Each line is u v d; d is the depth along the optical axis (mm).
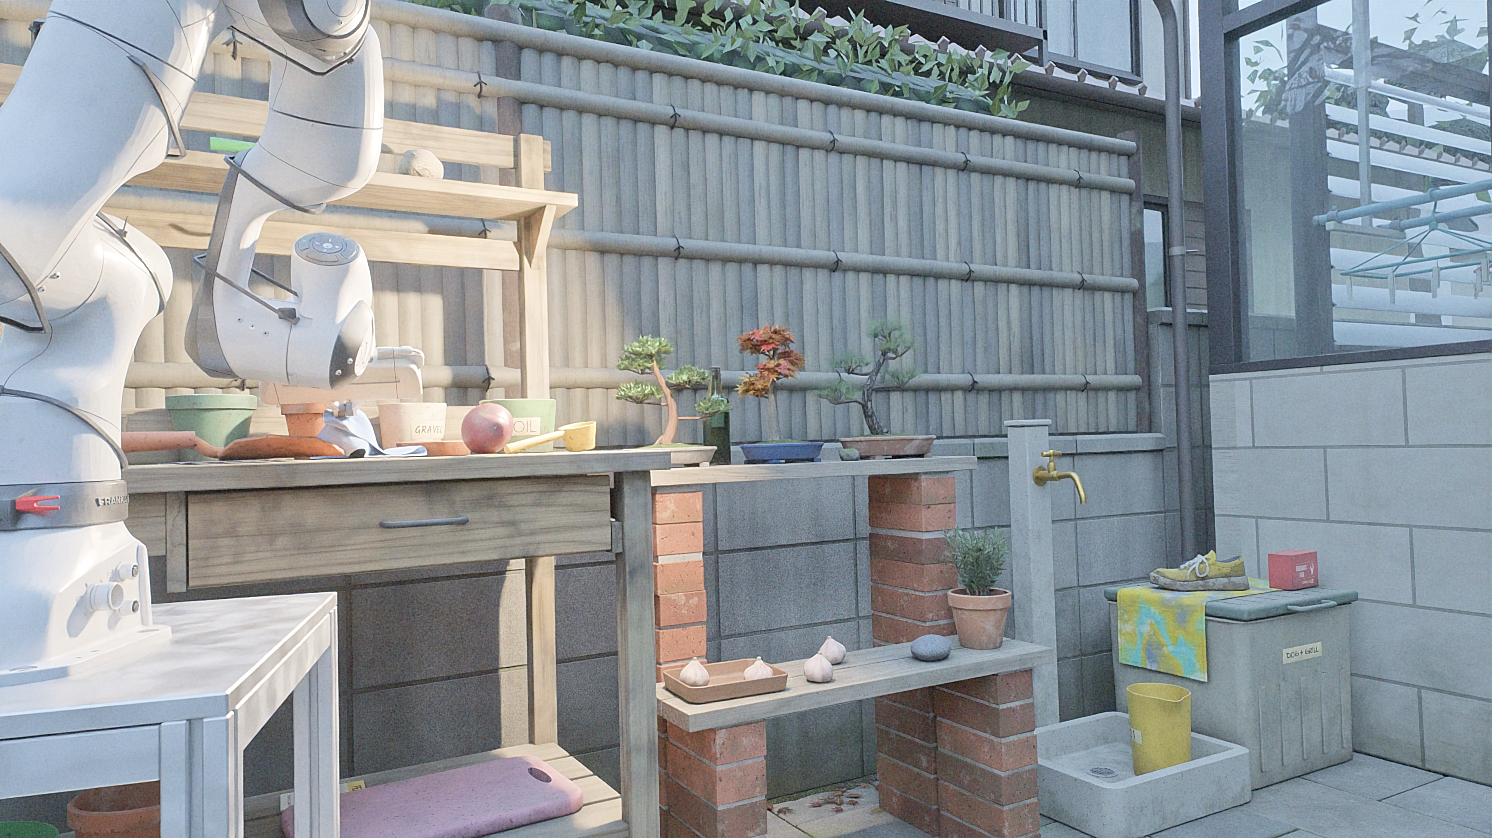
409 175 1682
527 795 1486
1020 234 2835
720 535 2276
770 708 1642
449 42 2029
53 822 1639
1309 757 2410
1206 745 2333
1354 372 2567
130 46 801
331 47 907
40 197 769
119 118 808
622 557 1437
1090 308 2967
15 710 629
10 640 719
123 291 869
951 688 2026
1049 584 2499
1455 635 2378
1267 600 2392
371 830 1372
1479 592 2333
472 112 2047
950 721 2038
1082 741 2493
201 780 657
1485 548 2321
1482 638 2330
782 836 2113
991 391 2759
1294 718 2393
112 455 845
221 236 1038
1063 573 2834
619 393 1902
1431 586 2420
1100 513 2920
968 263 2726
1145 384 3067
